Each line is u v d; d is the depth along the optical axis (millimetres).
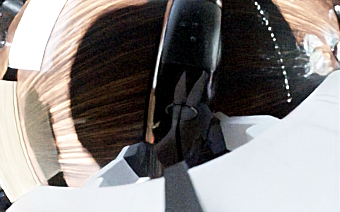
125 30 73
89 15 70
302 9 78
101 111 75
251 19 76
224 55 76
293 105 81
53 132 73
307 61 80
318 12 80
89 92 74
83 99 73
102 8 70
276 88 79
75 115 74
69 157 74
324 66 82
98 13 70
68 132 74
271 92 79
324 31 81
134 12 72
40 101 70
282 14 77
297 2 77
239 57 77
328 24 82
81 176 75
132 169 55
